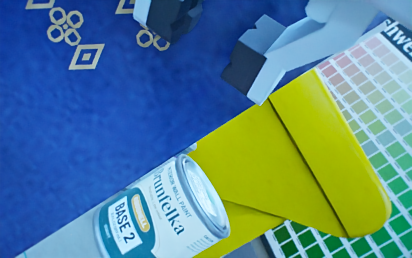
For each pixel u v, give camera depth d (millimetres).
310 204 991
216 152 986
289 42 100
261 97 114
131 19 147
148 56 150
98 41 149
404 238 1936
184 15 122
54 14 147
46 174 161
